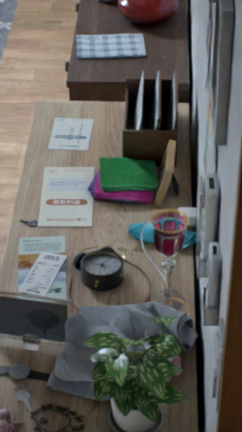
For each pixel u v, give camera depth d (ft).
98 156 8.338
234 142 4.357
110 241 7.427
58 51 15.972
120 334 6.221
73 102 9.042
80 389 6.193
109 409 6.109
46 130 8.663
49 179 8.059
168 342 5.672
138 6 9.994
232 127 4.490
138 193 7.790
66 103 9.028
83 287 7.013
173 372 5.650
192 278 7.090
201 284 6.943
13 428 5.961
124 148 8.119
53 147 8.441
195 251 8.031
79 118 8.821
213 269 4.922
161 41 9.920
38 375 6.319
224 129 4.832
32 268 7.163
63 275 7.105
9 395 6.202
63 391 6.211
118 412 5.824
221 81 4.673
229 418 4.526
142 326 6.338
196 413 6.083
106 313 6.642
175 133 8.013
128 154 8.153
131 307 6.688
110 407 6.122
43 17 16.952
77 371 6.103
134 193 7.783
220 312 4.984
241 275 4.012
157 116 8.020
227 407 4.483
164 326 6.620
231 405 4.474
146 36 10.007
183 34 10.041
